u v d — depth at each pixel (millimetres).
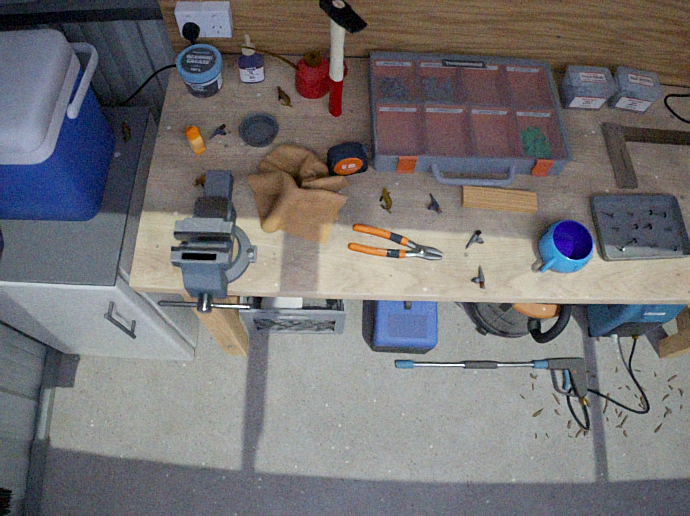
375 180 1124
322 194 1014
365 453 1749
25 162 880
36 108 836
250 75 1184
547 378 1868
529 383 1860
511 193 1104
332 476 1716
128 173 1173
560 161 1093
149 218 1070
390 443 1765
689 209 1134
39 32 898
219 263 889
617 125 1192
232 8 1113
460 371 1869
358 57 1330
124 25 1234
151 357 1766
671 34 1116
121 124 1224
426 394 1834
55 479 1660
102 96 1469
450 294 1033
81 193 1039
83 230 1115
